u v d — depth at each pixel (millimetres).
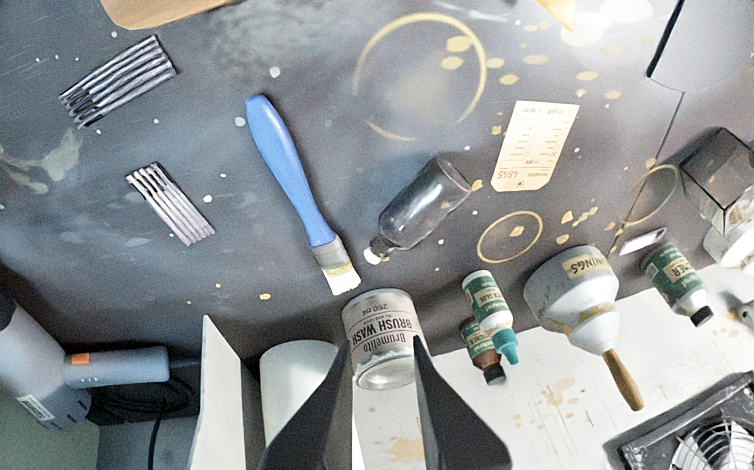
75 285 289
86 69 177
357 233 333
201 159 244
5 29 141
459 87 254
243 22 189
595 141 320
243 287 347
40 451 340
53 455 360
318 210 296
